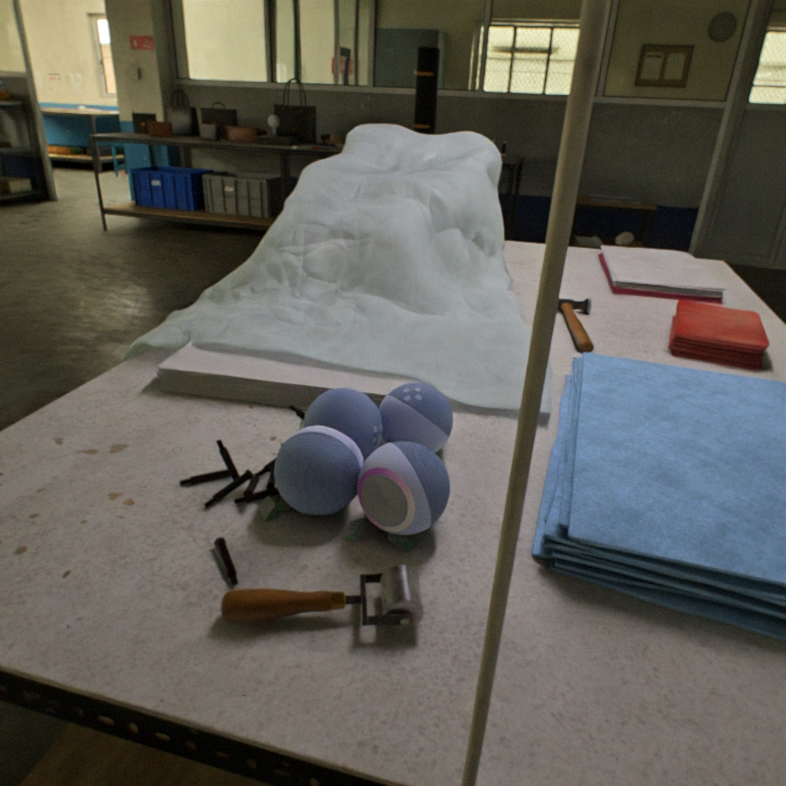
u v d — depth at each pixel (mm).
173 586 578
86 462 761
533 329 207
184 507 687
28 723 1251
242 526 662
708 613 569
